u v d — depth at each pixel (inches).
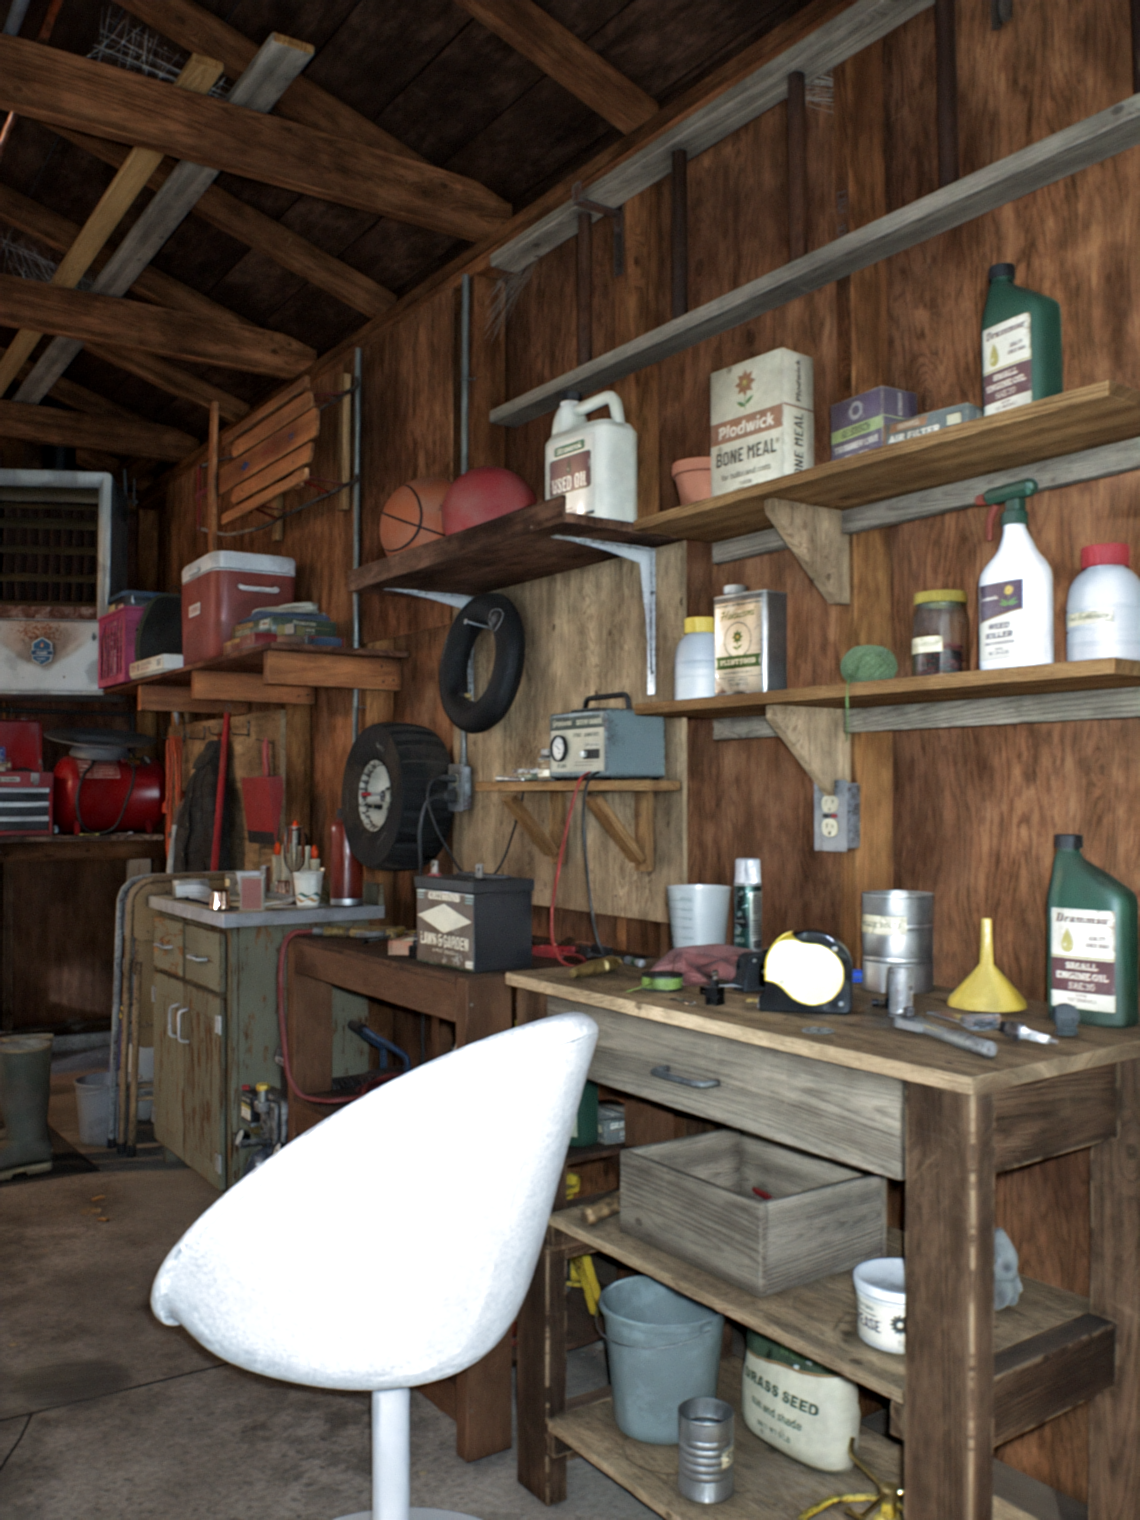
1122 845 66.03
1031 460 65.65
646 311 99.23
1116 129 59.53
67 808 192.85
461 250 127.56
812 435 77.48
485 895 82.56
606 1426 72.75
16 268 157.38
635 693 95.40
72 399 188.06
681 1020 62.92
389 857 118.54
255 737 163.04
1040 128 70.60
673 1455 69.45
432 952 86.01
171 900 137.76
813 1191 63.43
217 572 143.55
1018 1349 55.19
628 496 89.83
